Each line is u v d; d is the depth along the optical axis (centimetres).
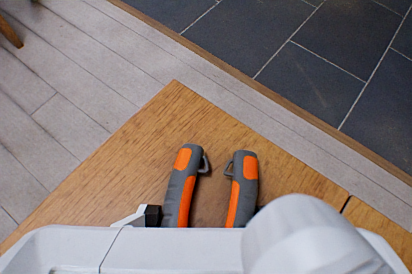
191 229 16.7
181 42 131.2
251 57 129.9
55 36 128.9
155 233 16.1
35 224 21.5
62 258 13.5
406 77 131.1
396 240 22.8
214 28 136.7
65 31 130.6
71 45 126.7
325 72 128.6
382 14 151.2
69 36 129.2
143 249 14.7
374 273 5.8
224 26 137.7
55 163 101.3
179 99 27.7
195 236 15.9
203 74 123.7
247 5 145.7
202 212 22.9
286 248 5.5
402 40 142.9
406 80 130.2
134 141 25.3
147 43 129.7
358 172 107.3
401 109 122.2
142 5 141.1
